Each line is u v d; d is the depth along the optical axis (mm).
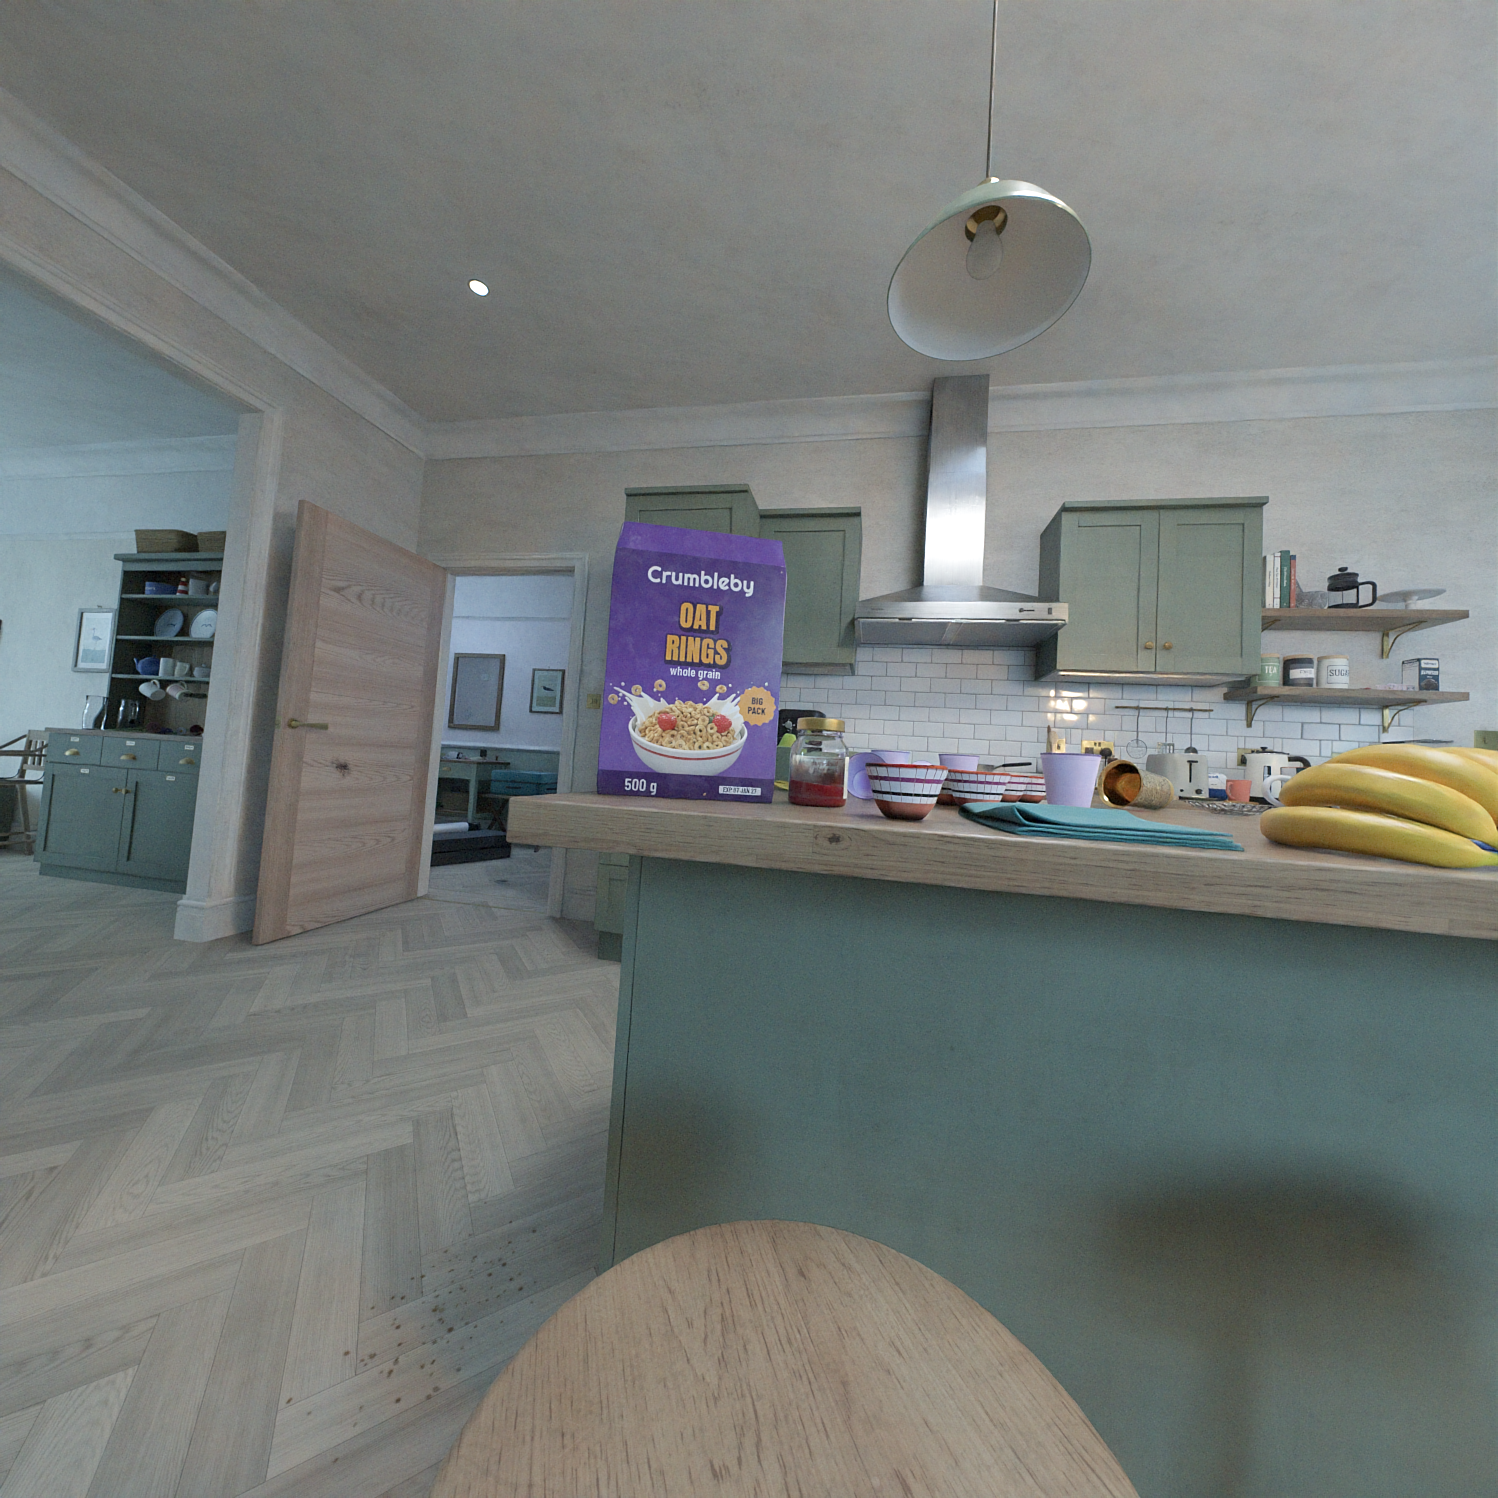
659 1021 721
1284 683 2470
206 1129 1331
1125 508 2458
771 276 2239
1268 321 2305
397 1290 971
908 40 1490
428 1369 851
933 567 2689
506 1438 247
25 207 1892
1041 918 644
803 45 1514
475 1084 1574
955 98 1612
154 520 3974
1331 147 1675
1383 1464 556
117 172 1982
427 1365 857
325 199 2033
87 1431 752
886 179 1844
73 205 1983
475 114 1729
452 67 1613
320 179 1961
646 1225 708
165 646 3835
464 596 5982
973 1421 265
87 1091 1441
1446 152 1669
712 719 601
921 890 671
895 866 425
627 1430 254
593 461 3350
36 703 4080
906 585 2959
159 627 3819
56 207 1961
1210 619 2384
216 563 3546
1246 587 2358
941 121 1671
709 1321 305
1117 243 2013
